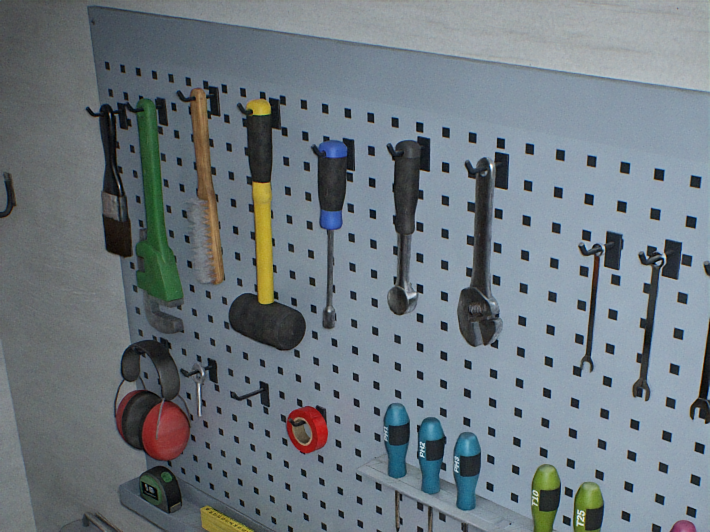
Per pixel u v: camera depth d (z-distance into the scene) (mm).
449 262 1301
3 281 2159
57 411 2190
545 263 1203
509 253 1233
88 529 1997
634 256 1122
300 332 1504
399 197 1263
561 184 1154
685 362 1123
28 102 1867
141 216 1715
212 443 1798
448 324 1337
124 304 1876
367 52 1278
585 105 1102
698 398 1087
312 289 1491
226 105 1484
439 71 1214
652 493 1210
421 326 1370
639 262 1120
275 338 1478
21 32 1808
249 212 1528
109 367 1985
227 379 1705
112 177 1666
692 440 1150
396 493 1463
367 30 1290
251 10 1414
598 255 1116
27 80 1845
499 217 1226
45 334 2113
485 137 1201
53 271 2007
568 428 1261
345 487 1591
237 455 1759
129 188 1712
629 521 1246
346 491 1592
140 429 1783
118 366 1962
